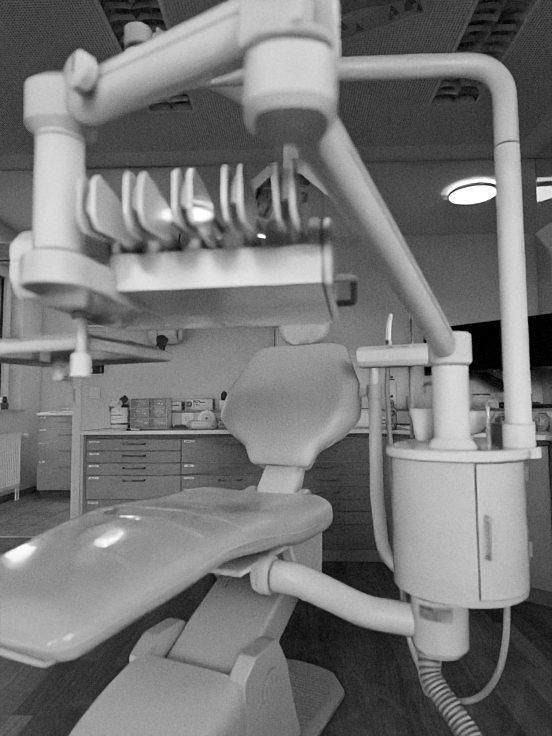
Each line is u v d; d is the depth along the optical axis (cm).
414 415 131.3
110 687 121.1
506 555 106.9
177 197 68.9
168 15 247.1
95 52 272.5
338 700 161.9
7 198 460.7
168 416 356.3
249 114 52.4
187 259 83.0
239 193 67.1
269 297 90.3
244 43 52.9
